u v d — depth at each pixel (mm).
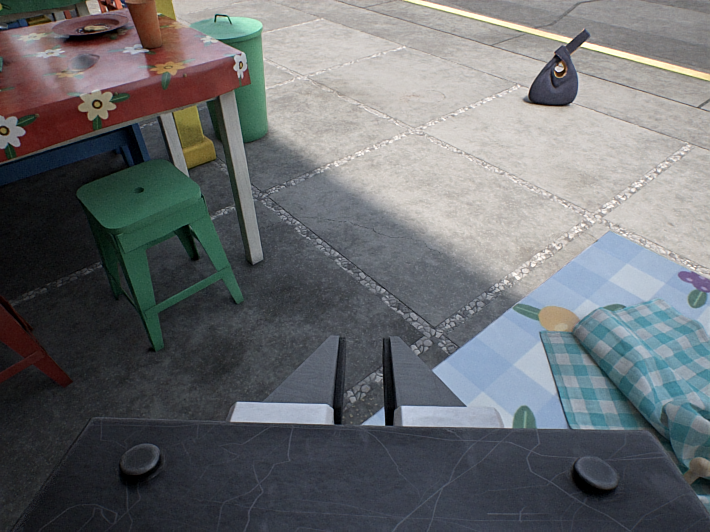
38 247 1812
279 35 3773
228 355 1416
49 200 2054
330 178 2150
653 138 2399
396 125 2541
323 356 125
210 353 1423
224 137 1380
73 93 1040
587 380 467
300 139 2437
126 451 73
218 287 1634
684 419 389
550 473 68
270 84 3002
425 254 1748
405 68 3179
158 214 1218
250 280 1658
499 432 75
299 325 1501
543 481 67
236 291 1545
